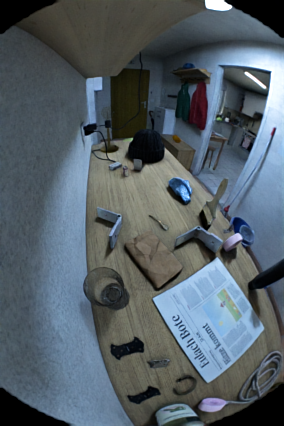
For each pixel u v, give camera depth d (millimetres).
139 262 344
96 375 109
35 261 118
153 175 645
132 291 304
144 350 200
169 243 403
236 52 504
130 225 443
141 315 263
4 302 51
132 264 355
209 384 100
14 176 98
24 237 108
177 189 528
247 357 130
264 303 240
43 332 77
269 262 978
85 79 550
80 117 484
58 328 107
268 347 121
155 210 492
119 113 2878
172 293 297
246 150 3113
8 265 73
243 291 284
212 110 1452
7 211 86
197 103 1535
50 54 94
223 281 310
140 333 231
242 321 218
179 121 2315
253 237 1129
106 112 2791
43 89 127
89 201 510
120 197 531
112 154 794
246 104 2576
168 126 2525
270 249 982
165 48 1290
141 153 689
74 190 355
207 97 1396
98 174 638
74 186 359
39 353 52
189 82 1564
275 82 383
